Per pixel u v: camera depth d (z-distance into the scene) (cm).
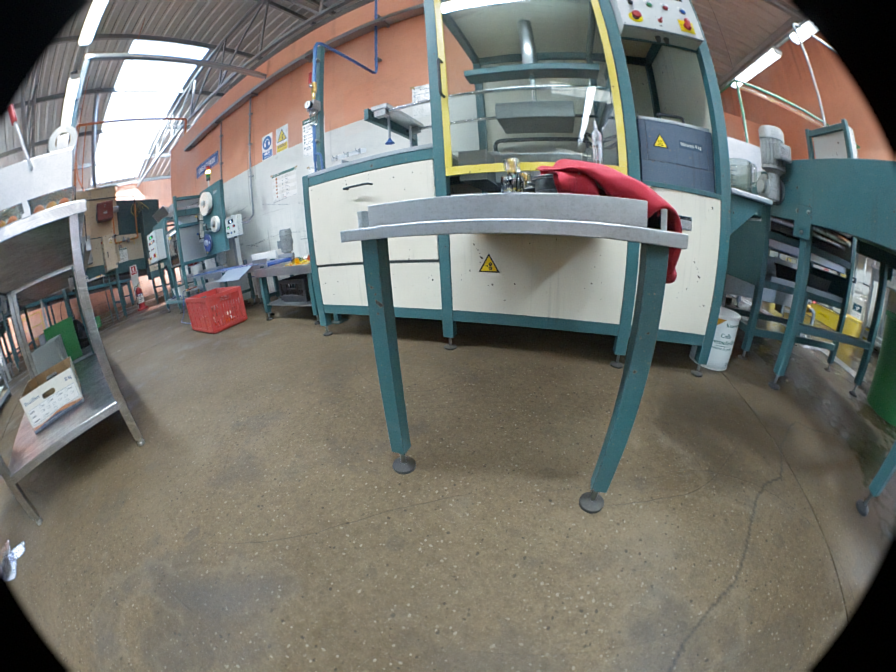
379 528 53.6
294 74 196.7
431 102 95.3
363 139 207.0
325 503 59.3
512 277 114.4
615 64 62.7
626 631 26.3
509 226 35.9
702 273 82.0
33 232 24.4
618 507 51.6
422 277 129.2
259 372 124.3
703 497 46.2
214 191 237.5
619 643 24.8
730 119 219.7
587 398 92.7
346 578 42.1
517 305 118.0
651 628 25.0
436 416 90.6
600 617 30.4
